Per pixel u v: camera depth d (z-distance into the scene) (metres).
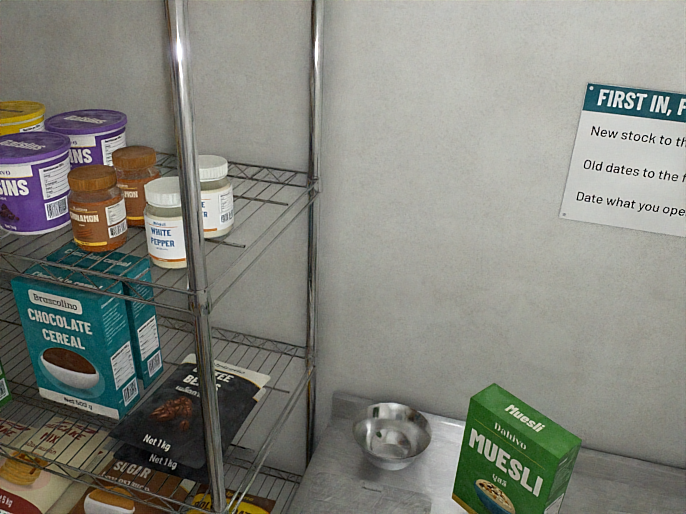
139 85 1.205
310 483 1.230
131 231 1.380
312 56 1.035
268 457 1.582
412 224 1.159
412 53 1.018
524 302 1.160
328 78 1.082
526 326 1.182
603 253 1.070
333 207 1.195
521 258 1.122
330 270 1.262
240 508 1.302
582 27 0.921
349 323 1.308
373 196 1.158
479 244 1.136
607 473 1.247
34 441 1.416
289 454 1.552
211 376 0.825
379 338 1.302
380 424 1.341
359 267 1.238
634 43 0.909
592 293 1.110
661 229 1.017
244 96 1.147
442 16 0.977
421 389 1.329
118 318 1.067
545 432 1.004
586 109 0.970
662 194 0.991
